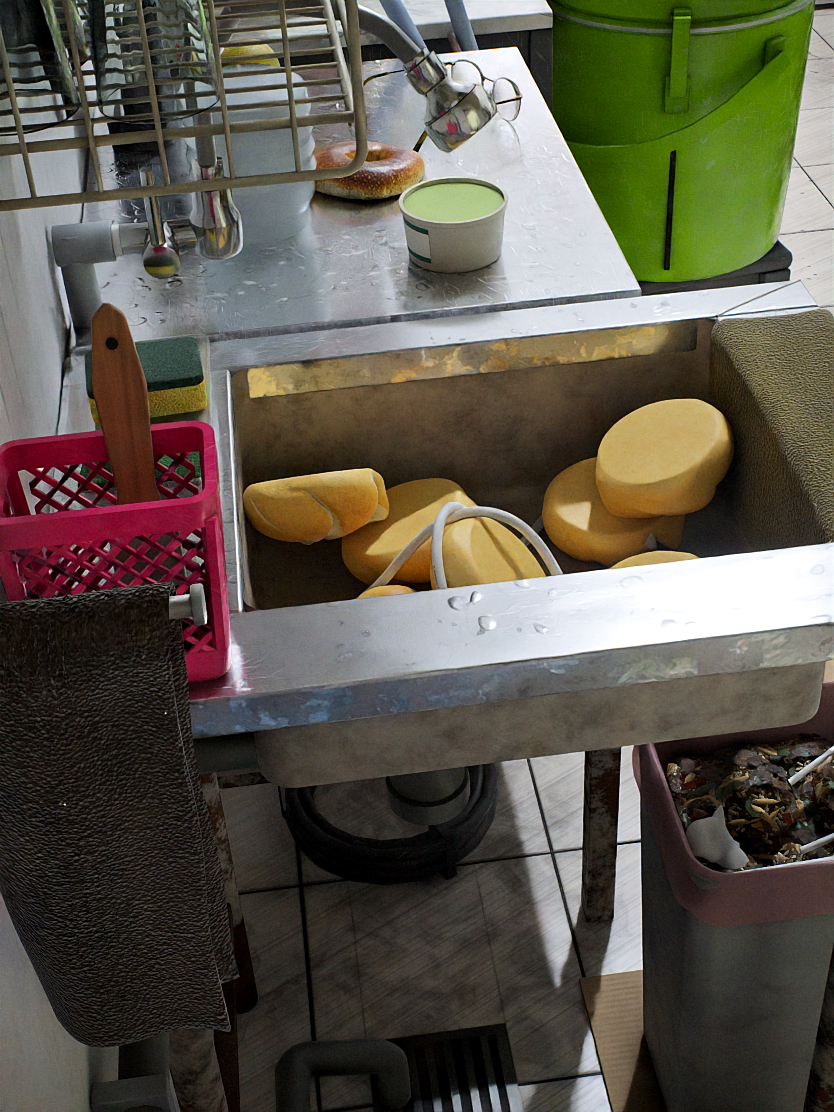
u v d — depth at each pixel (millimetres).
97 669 635
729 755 1375
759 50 2029
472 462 1269
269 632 935
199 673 893
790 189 3221
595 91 2083
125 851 701
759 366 1142
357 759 1033
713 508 1262
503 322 1221
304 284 1289
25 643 628
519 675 908
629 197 2154
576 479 1221
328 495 1129
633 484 1144
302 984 1693
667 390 1250
